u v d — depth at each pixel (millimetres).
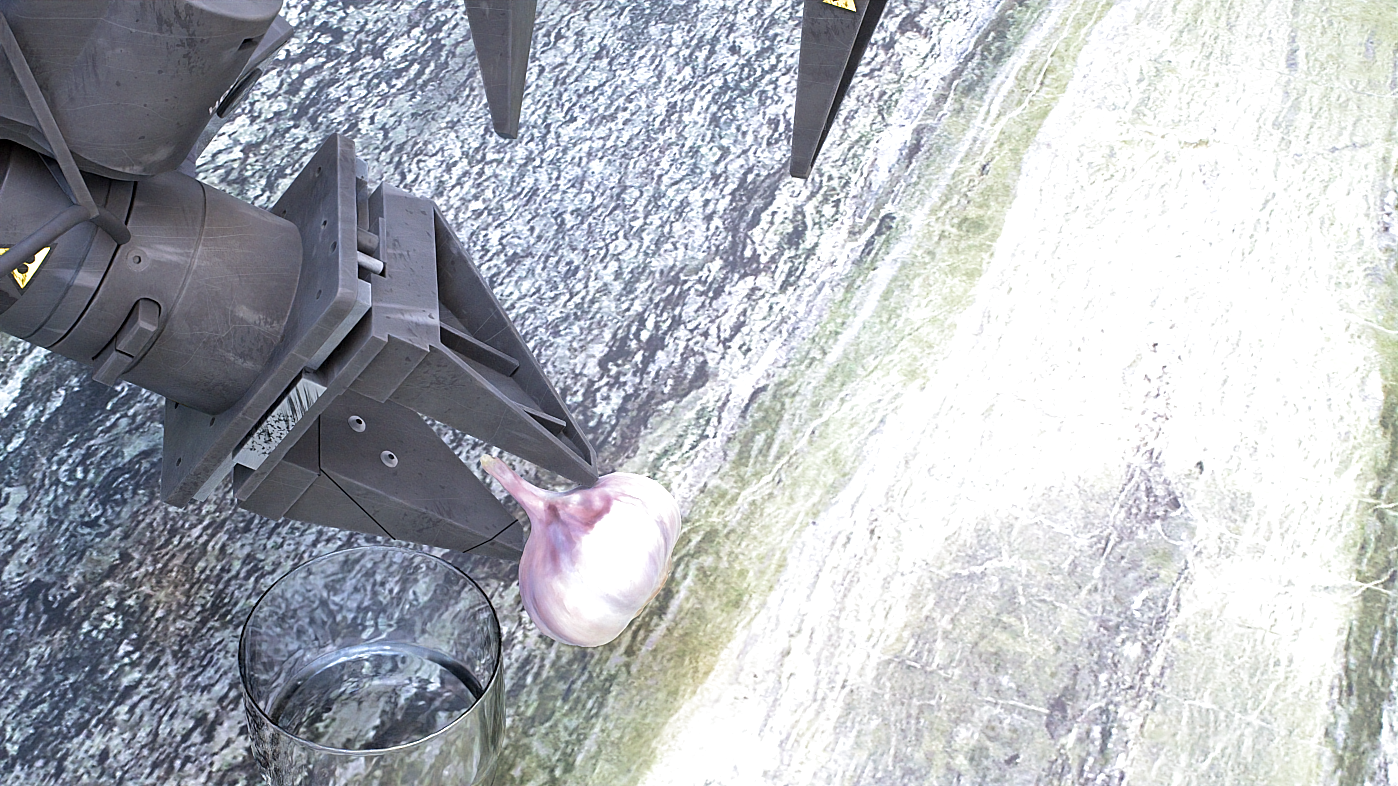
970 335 1001
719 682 878
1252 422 972
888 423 966
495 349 766
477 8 747
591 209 1046
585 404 968
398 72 1104
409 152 1067
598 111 1090
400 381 724
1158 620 902
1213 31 1142
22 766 844
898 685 879
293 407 722
